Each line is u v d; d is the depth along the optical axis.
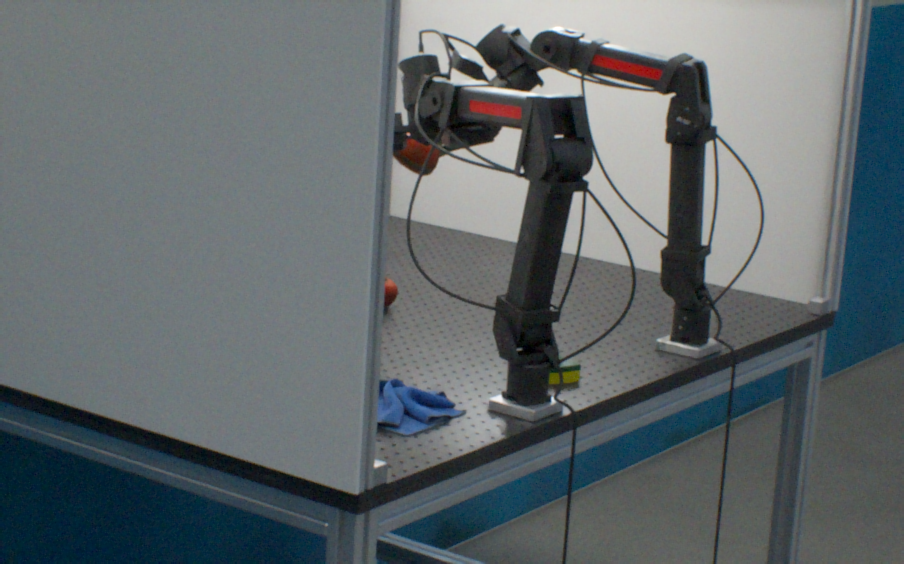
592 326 3.488
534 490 5.215
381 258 2.542
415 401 2.955
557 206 2.881
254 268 2.633
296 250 2.587
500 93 2.933
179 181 2.686
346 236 2.536
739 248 3.797
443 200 4.177
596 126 3.937
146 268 2.746
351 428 2.579
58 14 2.768
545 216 2.877
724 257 3.819
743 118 3.751
